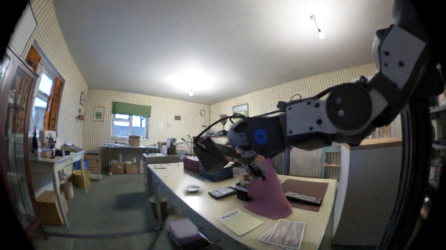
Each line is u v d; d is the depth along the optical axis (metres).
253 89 3.679
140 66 2.188
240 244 0.256
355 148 0.685
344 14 0.808
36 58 0.419
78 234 0.499
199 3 1.035
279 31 1.410
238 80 3.093
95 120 2.741
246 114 4.008
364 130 0.096
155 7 0.995
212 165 0.241
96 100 2.792
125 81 2.734
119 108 3.230
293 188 0.587
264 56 2.045
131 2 0.836
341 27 1.019
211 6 1.086
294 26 1.266
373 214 0.439
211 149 0.260
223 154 0.263
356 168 0.654
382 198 0.423
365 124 0.085
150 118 3.909
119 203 1.384
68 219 0.590
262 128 0.205
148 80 2.858
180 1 0.980
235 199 0.534
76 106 1.927
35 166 0.388
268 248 0.220
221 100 4.836
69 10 0.511
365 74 1.578
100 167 2.409
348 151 0.756
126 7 0.876
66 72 1.214
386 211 0.355
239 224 0.340
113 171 2.607
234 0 1.004
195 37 1.598
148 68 2.310
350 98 0.101
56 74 0.970
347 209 0.625
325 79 2.298
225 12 1.175
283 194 0.403
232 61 2.258
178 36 1.542
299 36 1.429
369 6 0.508
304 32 1.329
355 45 1.218
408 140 0.091
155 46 1.686
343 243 0.533
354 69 1.761
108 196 1.479
